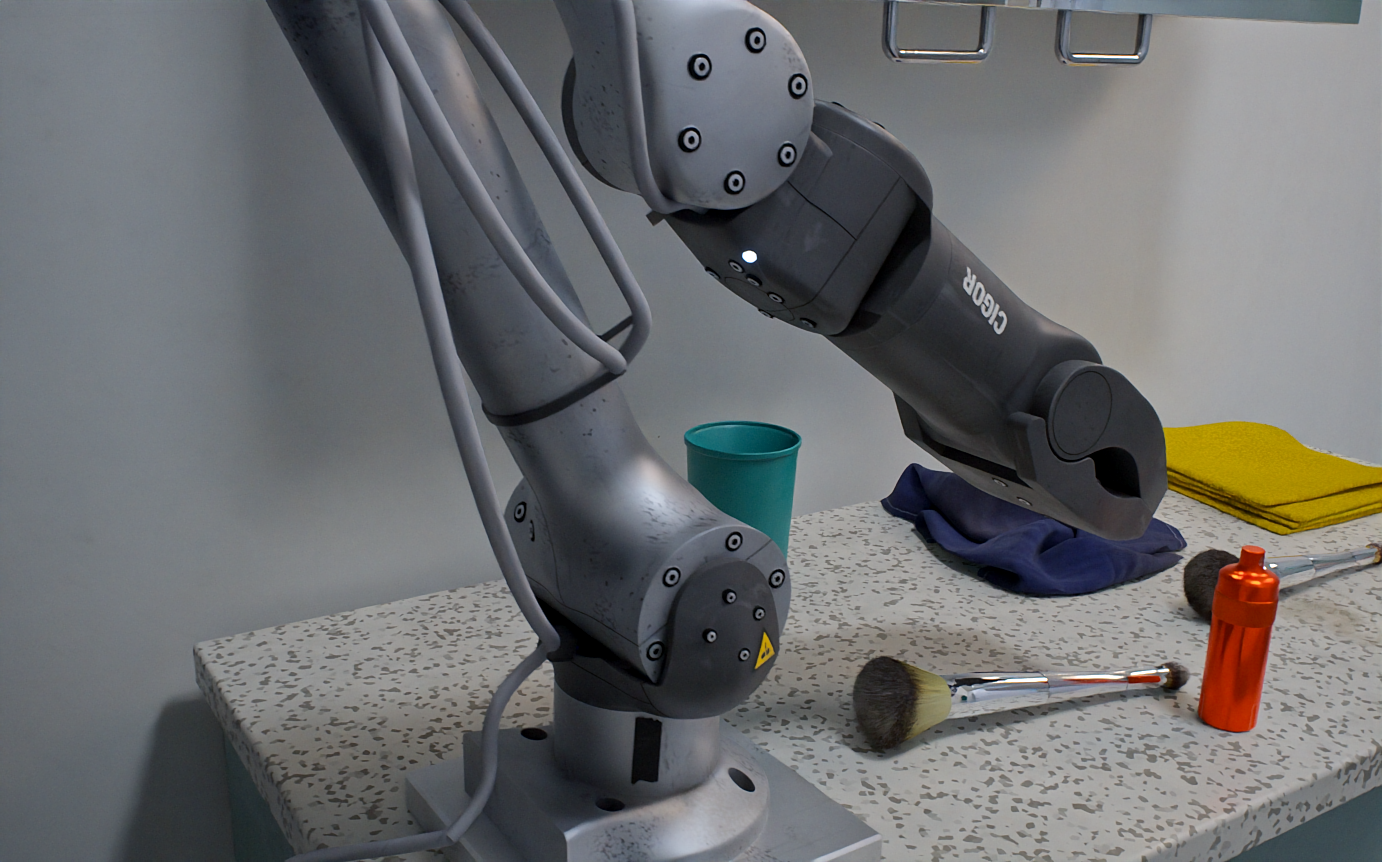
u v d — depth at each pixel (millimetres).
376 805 546
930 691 592
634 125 396
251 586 722
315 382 712
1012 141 949
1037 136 962
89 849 711
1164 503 942
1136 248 1054
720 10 412
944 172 921
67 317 636
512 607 743
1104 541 791
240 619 724
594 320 798
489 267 402
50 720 682
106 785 707
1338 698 657
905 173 472
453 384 323
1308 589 793
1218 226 1105
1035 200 978
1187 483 960
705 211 462
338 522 741
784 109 431
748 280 471
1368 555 819
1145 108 1017
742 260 462
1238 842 561
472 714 623
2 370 627
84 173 624
